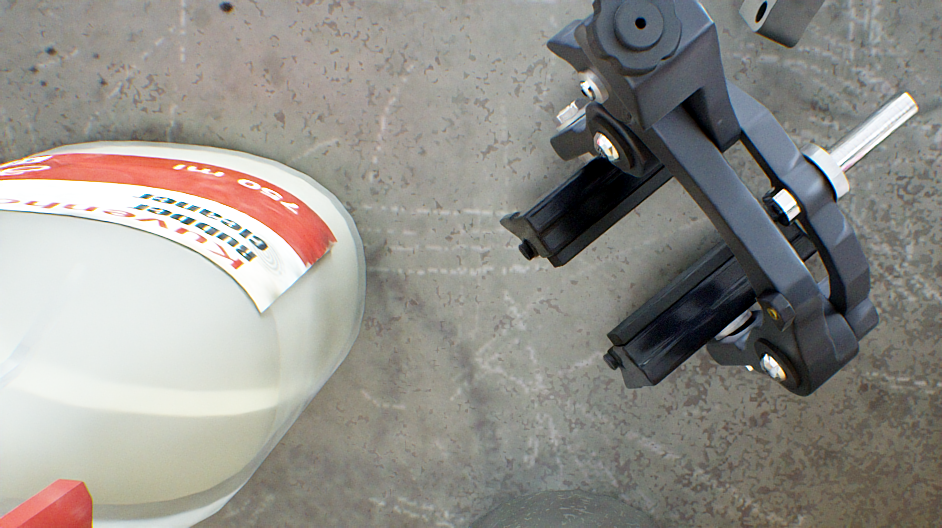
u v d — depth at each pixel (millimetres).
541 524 457
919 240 464
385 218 473
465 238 473
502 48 461
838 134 460
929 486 478
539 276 473
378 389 483
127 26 467
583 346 477
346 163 471
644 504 485
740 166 463
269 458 489
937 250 464
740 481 481
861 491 480
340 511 491
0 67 472
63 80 471
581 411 480
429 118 466
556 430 482
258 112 469
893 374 472
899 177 461
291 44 465
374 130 468
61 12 467
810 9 418
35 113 474
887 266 466
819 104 459
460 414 483
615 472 483
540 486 486
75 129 474
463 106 465
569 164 466
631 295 473
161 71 469
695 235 468
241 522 494
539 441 483
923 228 463
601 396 479
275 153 471
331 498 491
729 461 480
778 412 477
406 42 463
